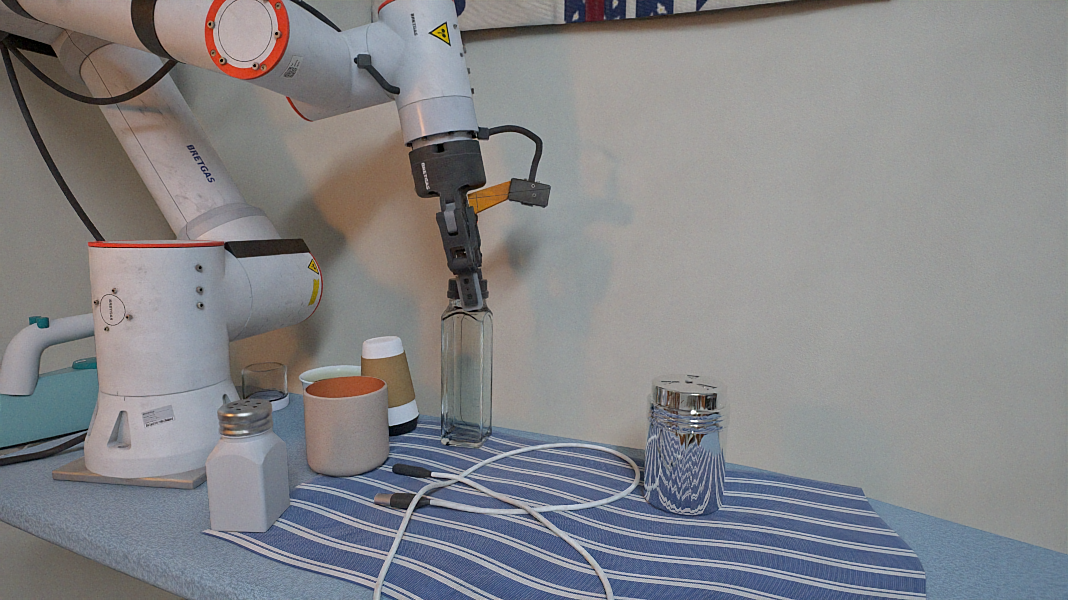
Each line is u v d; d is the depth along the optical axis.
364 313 0.821
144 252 0.492
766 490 0.517
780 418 0.627
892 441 0.587
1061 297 0.520
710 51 0.613
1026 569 0.391
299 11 0.474
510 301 0.733
